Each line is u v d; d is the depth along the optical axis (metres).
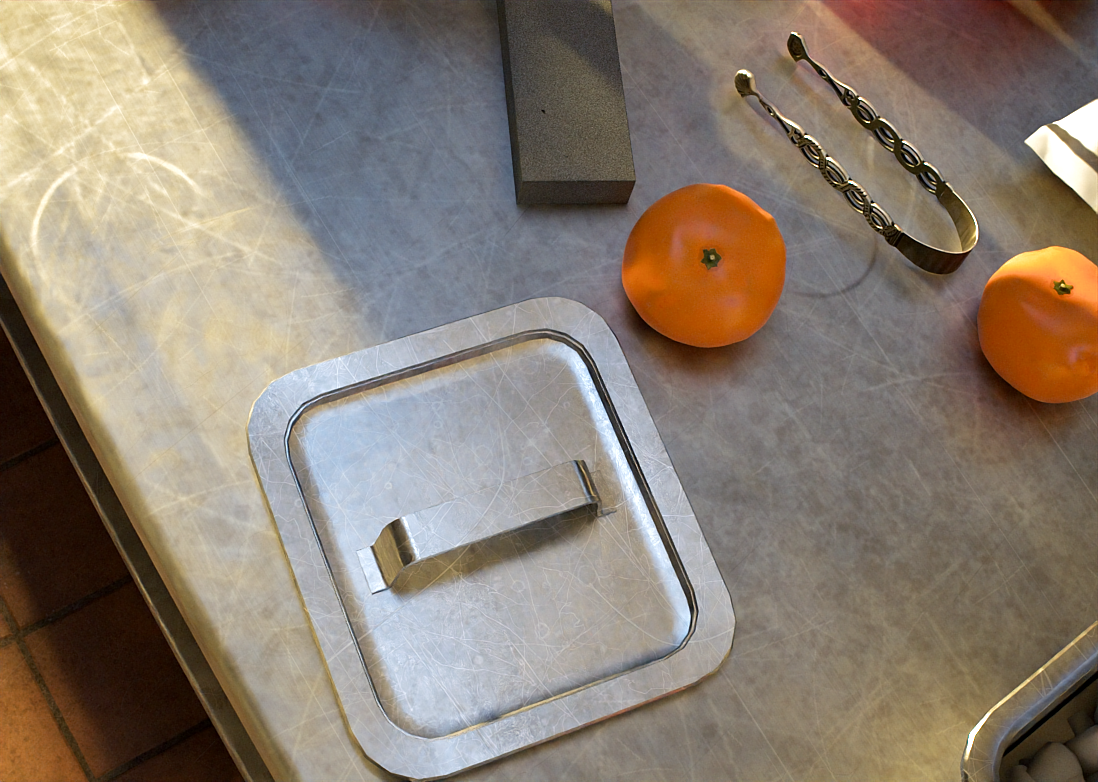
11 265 0.691
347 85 0.748
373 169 0.733
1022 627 0.695
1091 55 0.824
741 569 0.687
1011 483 0.721
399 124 0.744
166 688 1.532
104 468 0.690
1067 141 0.767
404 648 0.651
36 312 0.685
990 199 0.778
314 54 0.752
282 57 0.749
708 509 0.695
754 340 0.729
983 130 0.794
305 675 0.642
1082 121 0.769
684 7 0.794
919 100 0.794
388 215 0.726
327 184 0.727
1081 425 0.738
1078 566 0.711
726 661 0.670
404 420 0.689
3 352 1.635
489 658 0.655
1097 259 0.775
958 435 0.726
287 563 0.658
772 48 0.793
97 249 0.698
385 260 0.717
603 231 0.739
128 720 1.514
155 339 0.687
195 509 0.661
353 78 0.750
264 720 0.633
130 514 0.678
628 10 0.788
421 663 0.650
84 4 0.745
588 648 0.663
